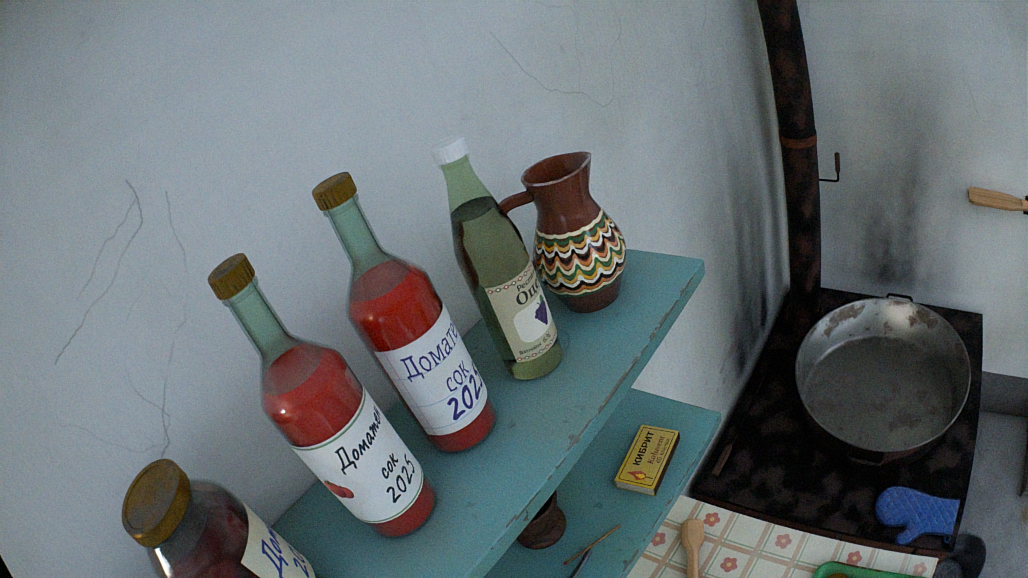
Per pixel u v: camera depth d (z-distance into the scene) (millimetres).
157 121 354
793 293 1726
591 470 787
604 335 587
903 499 1026
